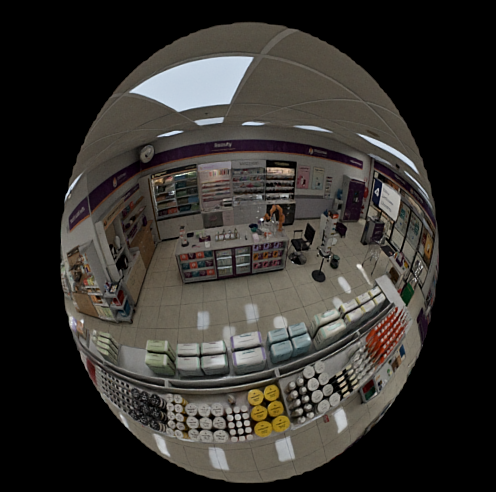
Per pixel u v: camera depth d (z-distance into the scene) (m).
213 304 3.714
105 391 0.483
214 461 1.084
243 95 1.002
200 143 4.694
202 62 0.337
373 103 0.343
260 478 0.668
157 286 4.026
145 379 0.929
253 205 5.794
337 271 4.506
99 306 2.542
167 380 0.920
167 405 0.726
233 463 1.103
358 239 5.932
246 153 5.227
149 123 1.232
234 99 1.108
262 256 4.303
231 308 3.647
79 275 2.185
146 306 3.479
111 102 0.183
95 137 0.382
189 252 3.607
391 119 0.324
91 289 2.327
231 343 1.301
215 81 0.607
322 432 1.440
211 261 4.063
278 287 4.123
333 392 0.805
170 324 3.206
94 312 2.554
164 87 0.464
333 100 0.696
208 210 5.669
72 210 1.441
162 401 0.758
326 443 1.175
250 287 4.131
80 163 0.439
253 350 1.247
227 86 0.727
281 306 3.681
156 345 1.182
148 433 1.079
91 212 1.897
